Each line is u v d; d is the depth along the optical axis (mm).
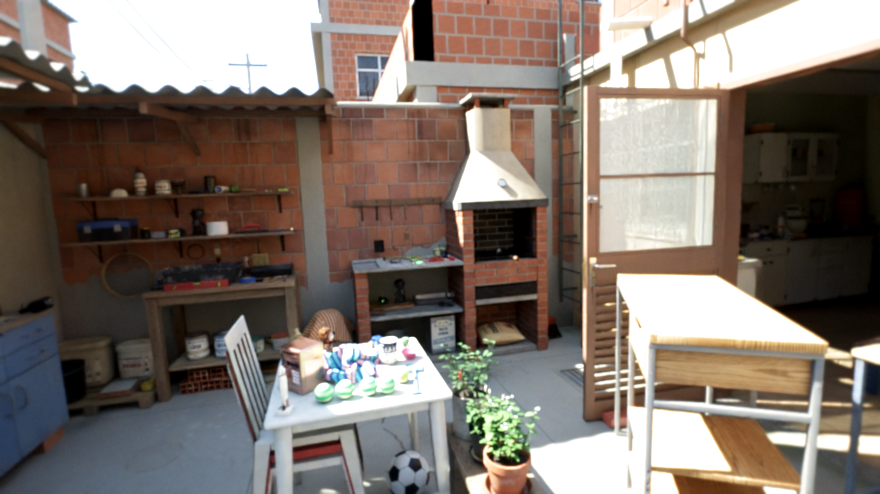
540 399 2964
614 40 3497
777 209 5097
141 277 3479
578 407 2832
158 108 2667
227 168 3562
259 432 1673
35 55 1875
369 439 2551
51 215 3277
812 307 4849
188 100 2573
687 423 1751
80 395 3016
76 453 2500
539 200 3688
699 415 1808
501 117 3794
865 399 2765
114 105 3024
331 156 3757
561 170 4246
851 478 1685
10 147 2937
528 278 3758
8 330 2255
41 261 3181
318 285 3846
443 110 3961
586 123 2418
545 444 2433
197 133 3475
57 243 3309
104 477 2267
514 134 4172
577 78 4039
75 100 2286
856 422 1658
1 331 2191
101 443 2600
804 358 1288
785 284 4590
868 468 2099
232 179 3580
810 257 4641
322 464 1677
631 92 2447
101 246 3388
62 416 2639
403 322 4081
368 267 3534
